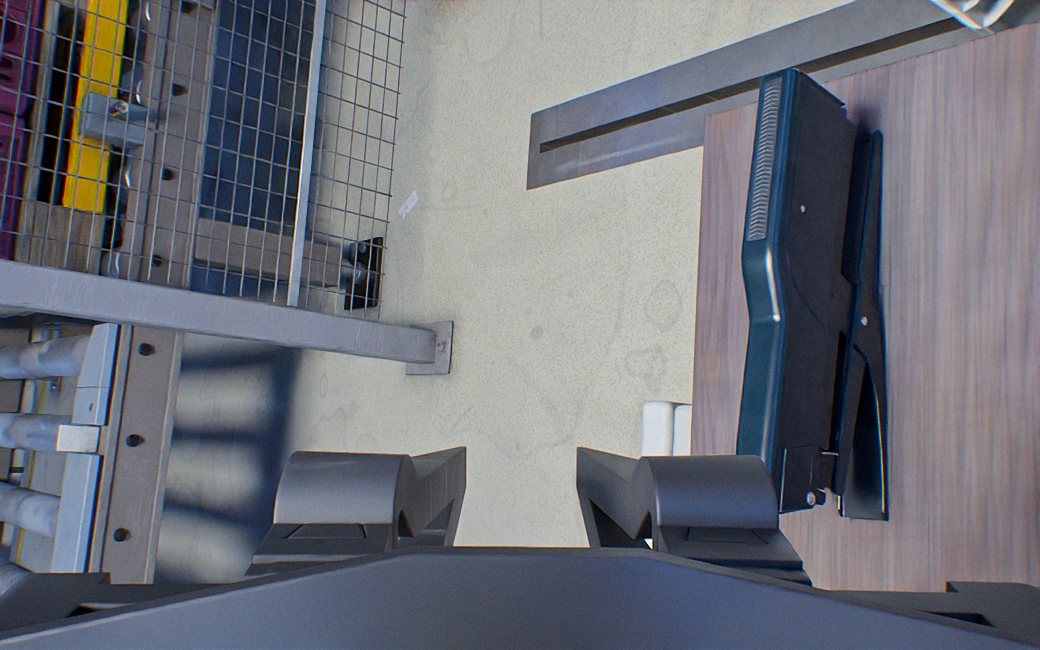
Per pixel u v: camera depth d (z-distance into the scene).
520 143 1.710
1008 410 0.402
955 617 0.129
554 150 1.636
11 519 2.033
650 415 0.584
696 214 1.376
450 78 1.911
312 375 2.167
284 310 1.605
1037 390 0.394
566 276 1.566
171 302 1.484
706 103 1.436
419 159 1.957
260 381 2.359
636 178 1.477
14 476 2.526
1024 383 0.399
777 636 0.114
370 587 0.114
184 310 1.496
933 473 0.421
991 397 0.407
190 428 2.636
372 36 2.176
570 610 0.114
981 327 0.415
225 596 0.115
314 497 0.155
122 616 0.115
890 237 0.452
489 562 0.113
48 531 1.834
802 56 1.279
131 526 1.687
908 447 0.431
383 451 1.904
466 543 1.665
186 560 2.527
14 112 1.758
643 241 1.447
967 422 0.413
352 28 2.253
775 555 0.143
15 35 1.861
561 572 0.113
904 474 0.431
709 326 0.524
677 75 1.444
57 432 1.871
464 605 0.114
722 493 0.154
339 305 2.121
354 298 2.051
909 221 0.446
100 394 1.663
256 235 1.866
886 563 0.431
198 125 1.810
